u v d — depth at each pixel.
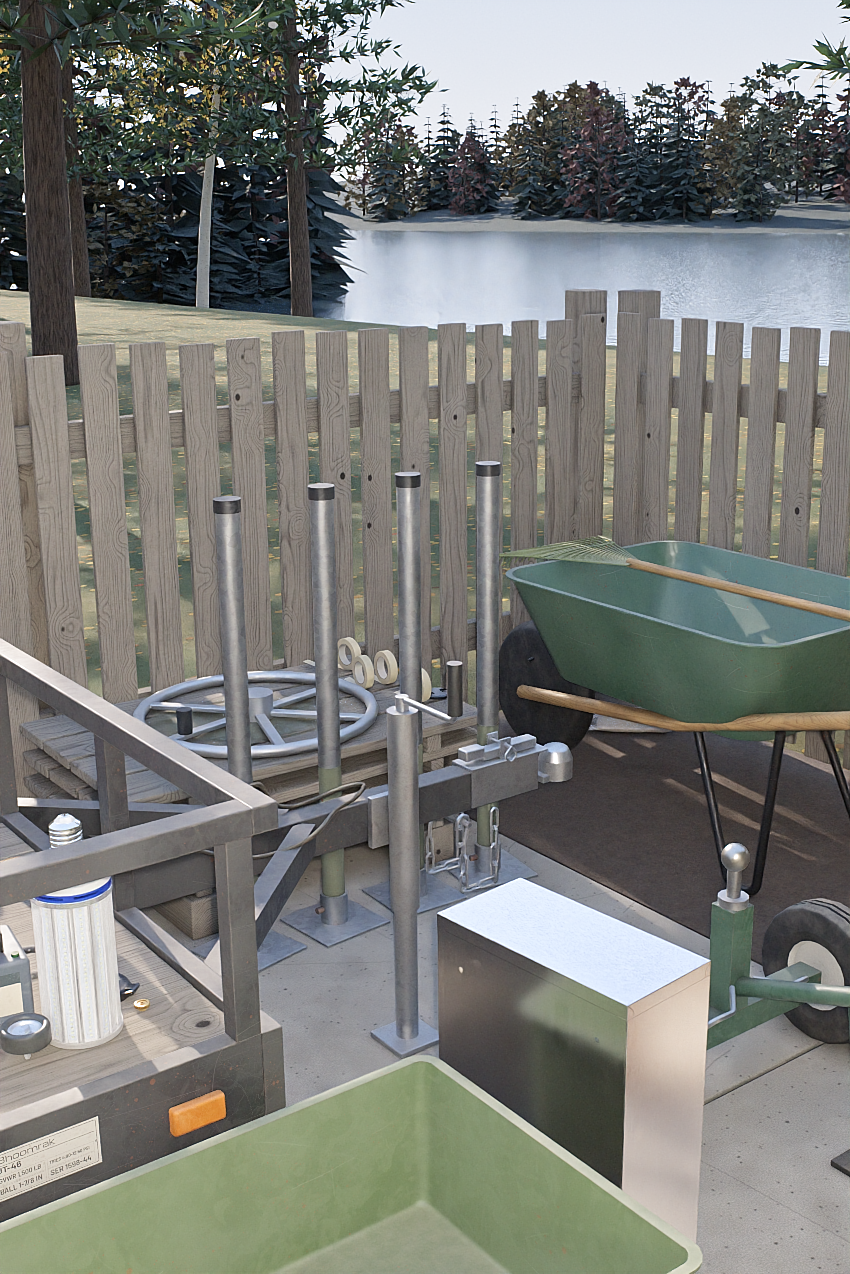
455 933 1.852
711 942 2.487
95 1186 1.563
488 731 3.286
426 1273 1.712
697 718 3.293
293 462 3.742
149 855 1.616
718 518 4.081
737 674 3.106
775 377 3.835
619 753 4.126
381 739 3.272
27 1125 1.604
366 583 3.963
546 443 4.248
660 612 3.941
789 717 3.051
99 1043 1.768
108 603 3.519
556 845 3.533
